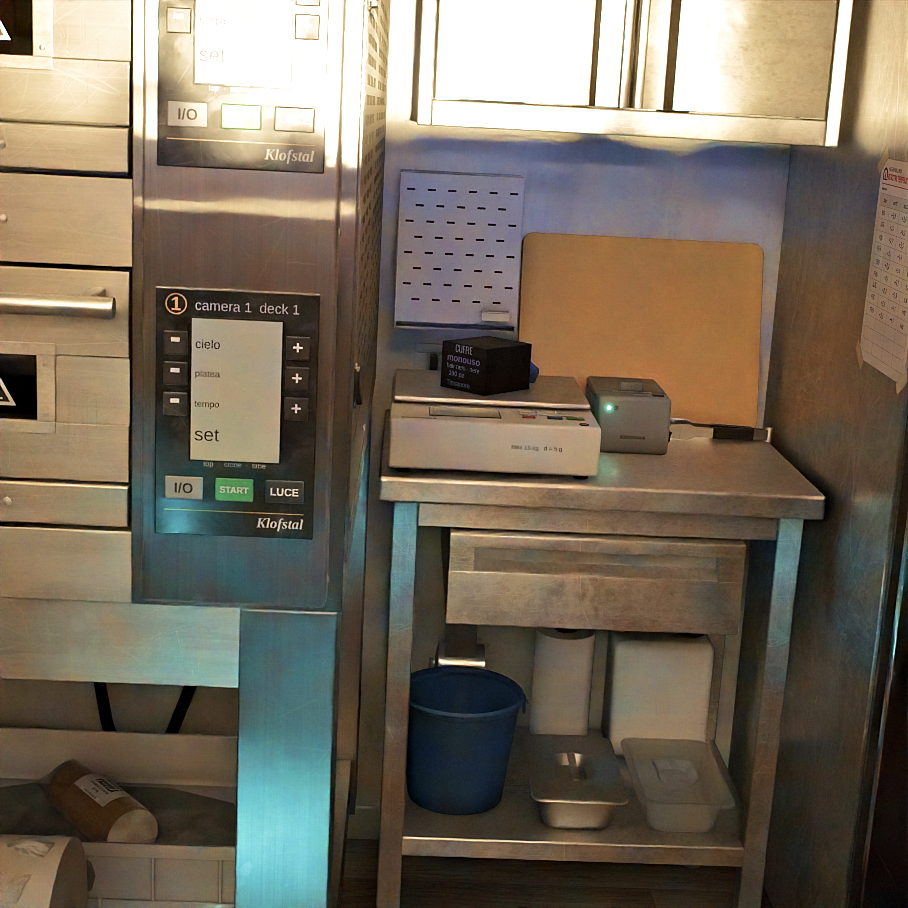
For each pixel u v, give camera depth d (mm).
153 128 1337
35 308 1346
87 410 1447
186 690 2655
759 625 2773
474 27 2273
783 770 2559
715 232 2752
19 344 1429
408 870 2897
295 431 1401
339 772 2762
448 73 2288
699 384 2732
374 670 2936
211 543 1429
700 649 2737
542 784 2516
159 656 1514
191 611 1504
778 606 2368
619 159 2717
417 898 2796
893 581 2062
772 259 2766
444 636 2792
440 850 2455
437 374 2607
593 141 2709
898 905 2123
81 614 1502
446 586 2381
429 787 2525
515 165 2715
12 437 1452
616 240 2731
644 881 2902
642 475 2375
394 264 2752
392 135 2698
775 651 2386
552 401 2418
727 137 2320
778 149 2720
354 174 1395
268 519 1420
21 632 1505
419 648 2927
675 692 2753
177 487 1409
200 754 2571
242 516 1419
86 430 1452
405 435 2289
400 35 2657
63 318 1426
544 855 2462
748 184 2733
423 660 2933
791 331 2637
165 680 1520
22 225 1403
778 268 2770
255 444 1402
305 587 1441
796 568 2354
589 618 2352
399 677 2381
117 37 1367
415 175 2586
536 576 2333
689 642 2747
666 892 2864
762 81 2302
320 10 1313
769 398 2774
